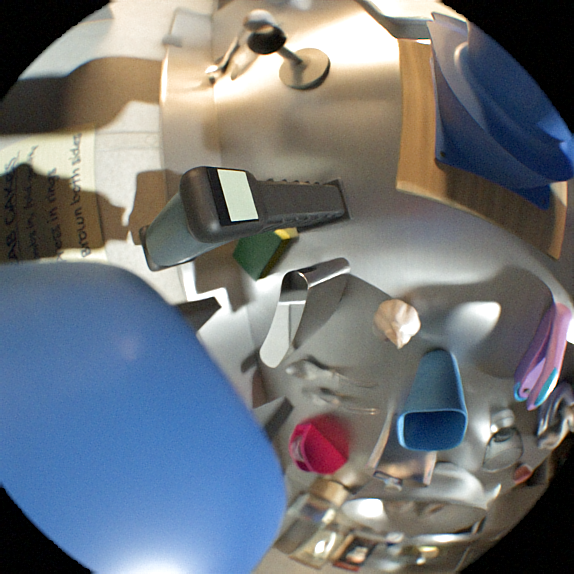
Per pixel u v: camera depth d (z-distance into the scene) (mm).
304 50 129
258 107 211
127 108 156
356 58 113
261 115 214
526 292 99
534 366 82
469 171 101
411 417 157
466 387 164
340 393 294
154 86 170
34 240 111
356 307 235
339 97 152
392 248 188
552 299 71
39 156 84
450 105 61
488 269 127
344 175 190
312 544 587
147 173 214
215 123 261
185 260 166
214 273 308
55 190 120
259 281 321
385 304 187
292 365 323
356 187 188
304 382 337
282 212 139
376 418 265
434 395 124
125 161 185
